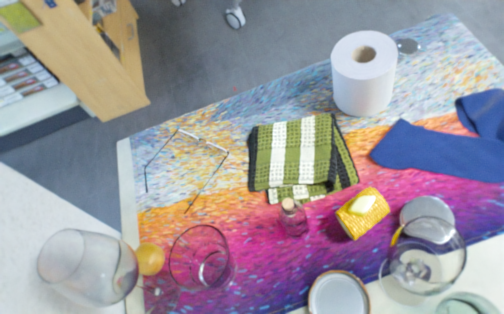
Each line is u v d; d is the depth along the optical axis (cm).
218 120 70.9
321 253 53.3
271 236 56.3
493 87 60.7
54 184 179.2
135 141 72.8
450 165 55.3
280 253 54.7
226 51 200.1
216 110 72.2
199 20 219.6
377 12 188.4
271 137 63.3
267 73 184.6
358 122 63.2
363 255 51.8
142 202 65.1
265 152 62.3
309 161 59.2
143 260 54.5
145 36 223.8
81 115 193.3
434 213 50.0
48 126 192.8
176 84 195.8
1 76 175.7
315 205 57.2
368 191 51.9
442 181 54.6
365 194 51.9
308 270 52.5
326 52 182.5
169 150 69.9
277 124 64.4
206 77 193.3
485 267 47.6
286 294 51.5
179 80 196.9
